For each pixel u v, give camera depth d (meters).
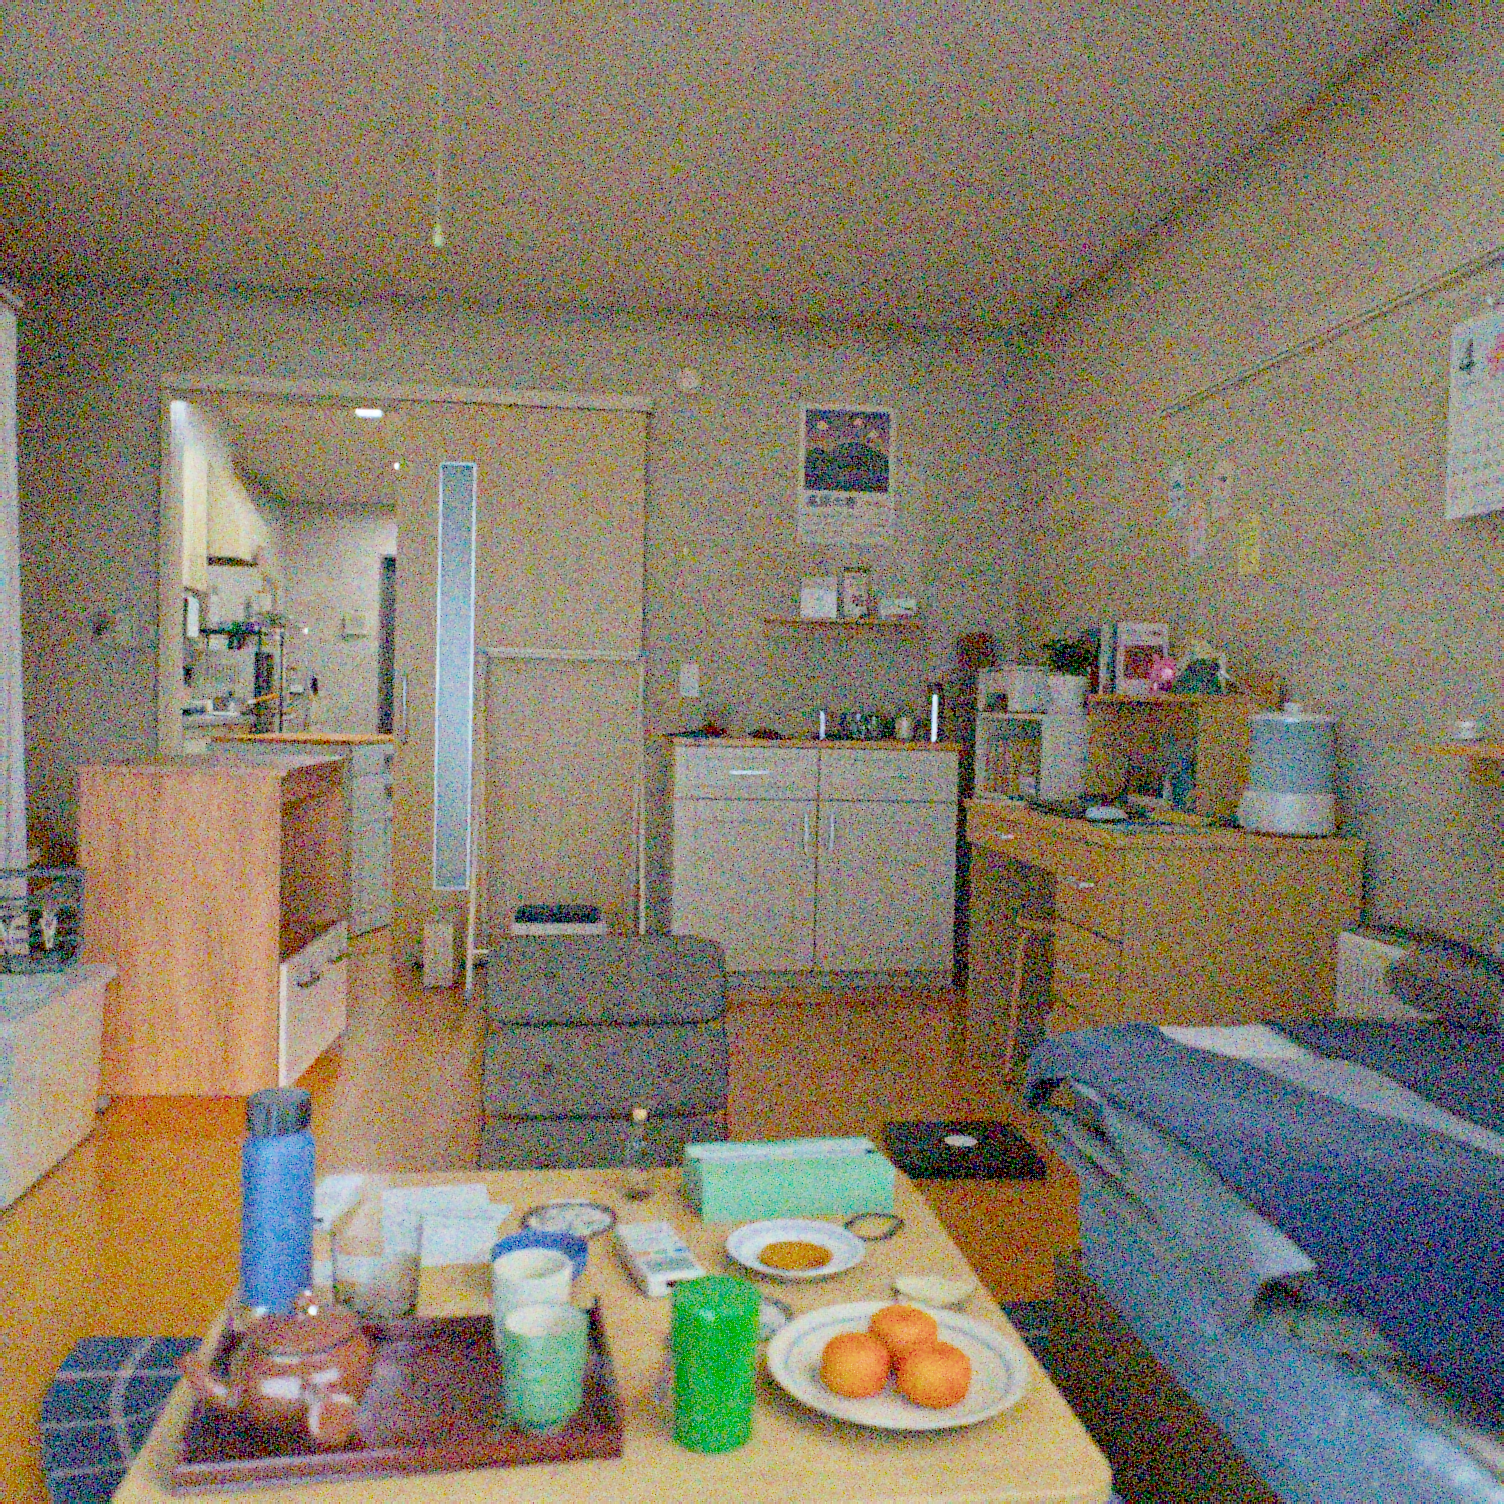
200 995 3.205
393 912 5.026
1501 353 2.498
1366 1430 1.148
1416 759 2.796
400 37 3.049
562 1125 2.597
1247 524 3.514
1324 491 3.158
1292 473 3.301
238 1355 1.103
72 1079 2.915
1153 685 3.633
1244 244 3.561
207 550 6.894
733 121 3.450
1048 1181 2.909
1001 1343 1.250
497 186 3.929
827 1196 1.618
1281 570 3.343
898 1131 3.118
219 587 8.610
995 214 4.060
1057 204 3.968
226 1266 2.385
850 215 4.096
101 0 2.915
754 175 3.802
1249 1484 1.338
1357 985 2.609
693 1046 2.664
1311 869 2.907
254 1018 3.215
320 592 10.566
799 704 5.235
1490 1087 1.496
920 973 4.892
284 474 9.272
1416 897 2.787
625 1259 1.461
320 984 3.565
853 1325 1.295
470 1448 1.066
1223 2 2.816
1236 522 3.575
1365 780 2.973
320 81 3.278
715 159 3.696
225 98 3.385
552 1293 1.216
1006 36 2.980
